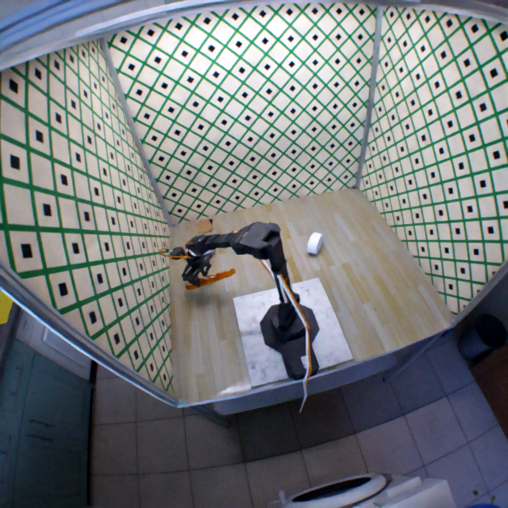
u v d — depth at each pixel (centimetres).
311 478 120.7
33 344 118.2
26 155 35.9
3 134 30.3
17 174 33.4
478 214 70.1
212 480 124.4
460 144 70.0
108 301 57.5
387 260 111.7
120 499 116.2
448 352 155.9
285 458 129.9
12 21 10.8
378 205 131.6
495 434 113.7
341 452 128.0
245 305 102.9
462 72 59.1
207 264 101.8
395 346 86.1
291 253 120.3
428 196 92.5
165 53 82.3
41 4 10.8
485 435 115.3
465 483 100.8
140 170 104.8
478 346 134.7
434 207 90.6
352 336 91.2
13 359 99.5
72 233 48.0
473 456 109.6
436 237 93.1
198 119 104.3
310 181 140.0
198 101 98.7
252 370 85.6
